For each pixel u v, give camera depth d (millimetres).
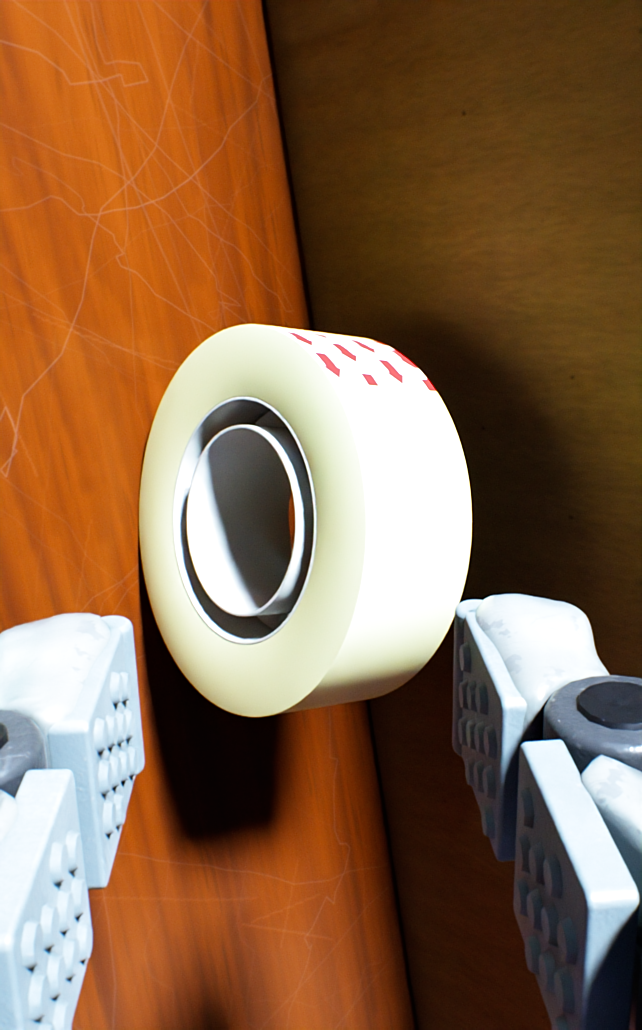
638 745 89
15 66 159
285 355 150
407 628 149
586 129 145
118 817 103
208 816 194
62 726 94
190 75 178
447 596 151
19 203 161
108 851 101
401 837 219
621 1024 77
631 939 74
